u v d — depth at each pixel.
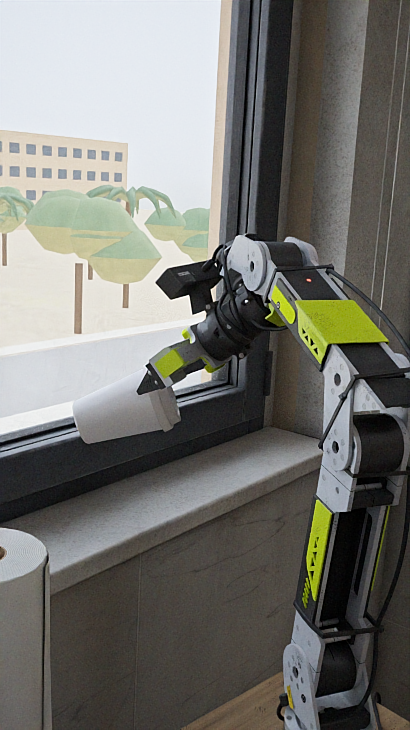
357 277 1.387
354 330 0.765
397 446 0.724
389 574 1.717
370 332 0.768
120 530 1.007
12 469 0.974
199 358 0.968
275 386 1.469
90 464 1.082
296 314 0.791
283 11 1.242
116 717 1.069
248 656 1.324
